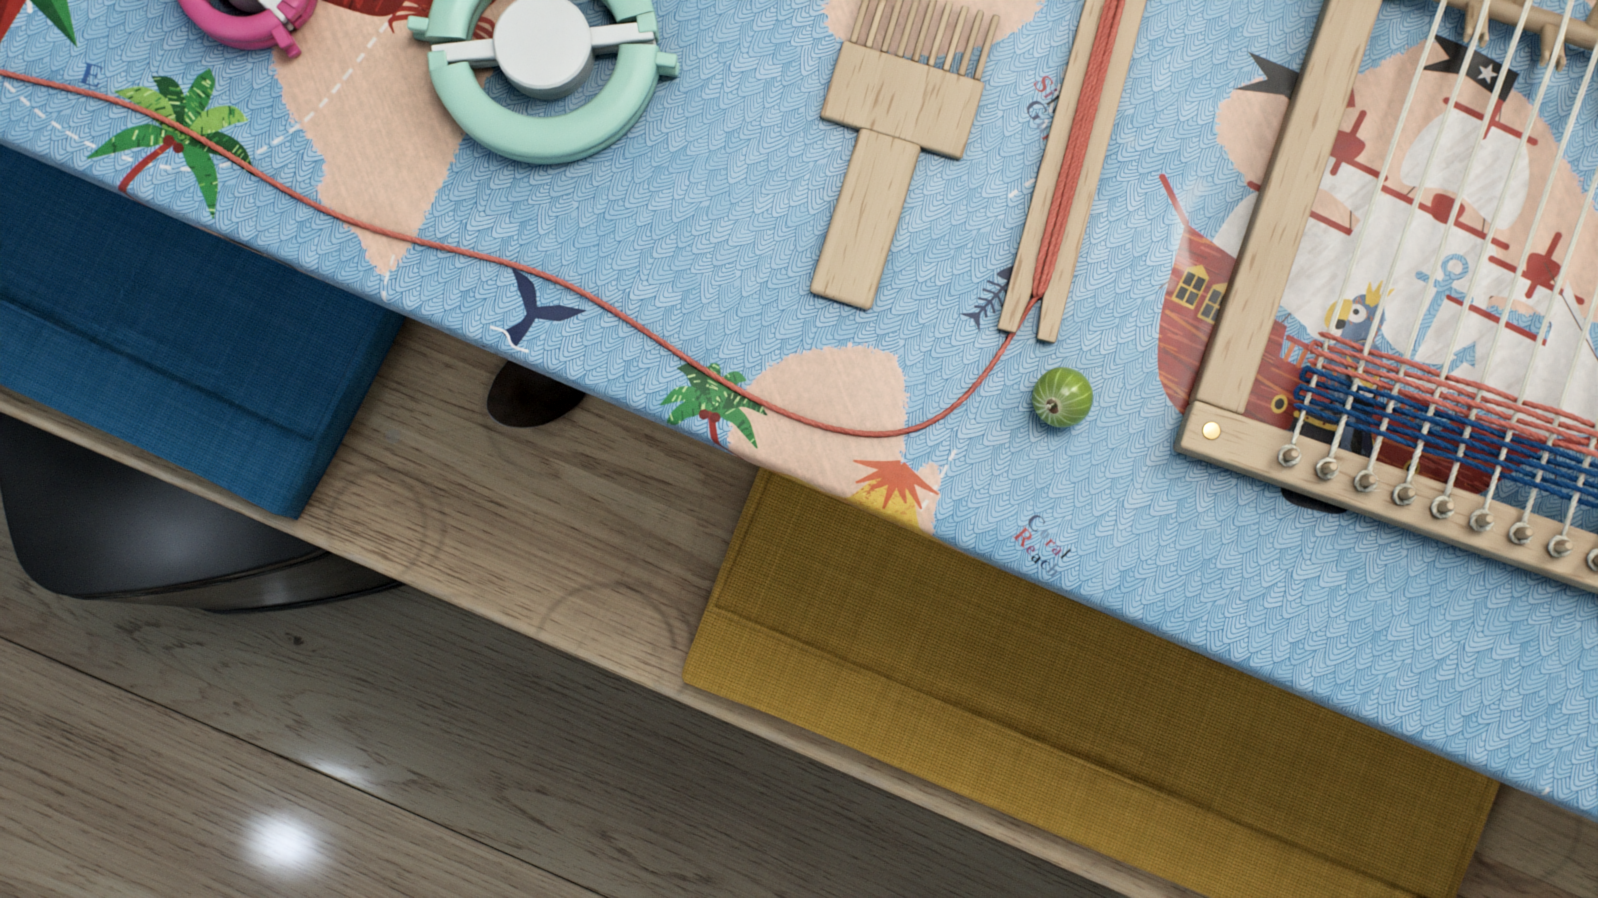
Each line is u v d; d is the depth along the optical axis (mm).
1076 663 966
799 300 710
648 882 1427
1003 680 963
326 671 1444
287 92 719
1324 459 683
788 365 708
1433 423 683
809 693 960
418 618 1448
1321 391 685
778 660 962
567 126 701
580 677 1443
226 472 973
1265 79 718
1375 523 701
